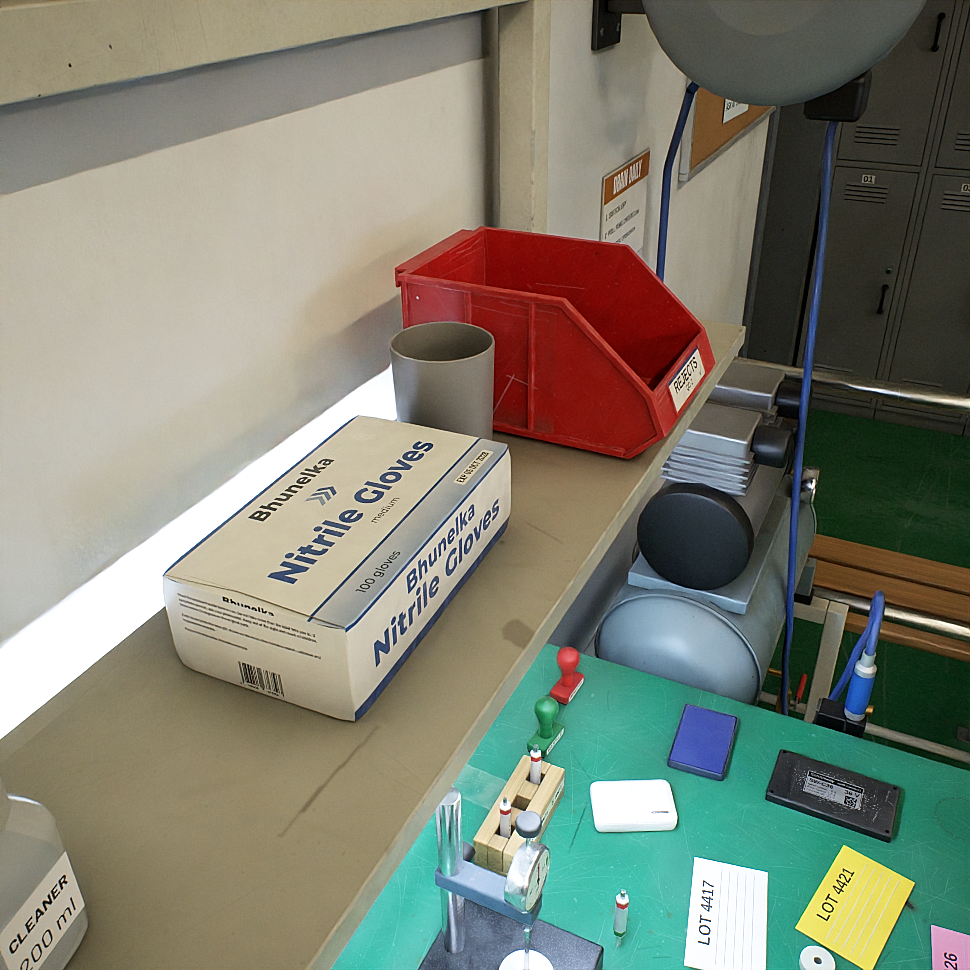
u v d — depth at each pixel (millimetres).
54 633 611
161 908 421
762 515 1332
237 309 703
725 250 2173
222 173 658
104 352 598
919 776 1130
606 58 1258
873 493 3185
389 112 827
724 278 2229
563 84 1150
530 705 1239
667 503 1275
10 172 513
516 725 1209
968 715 2311
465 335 743
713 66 1132
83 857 444
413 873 1026
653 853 1043
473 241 860
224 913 418
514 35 921
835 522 3039
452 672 548
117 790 478
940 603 1981
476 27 931
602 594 1843
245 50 573
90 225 568
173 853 445
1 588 566
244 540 550
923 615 1799
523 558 644
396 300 906
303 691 517
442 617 591
